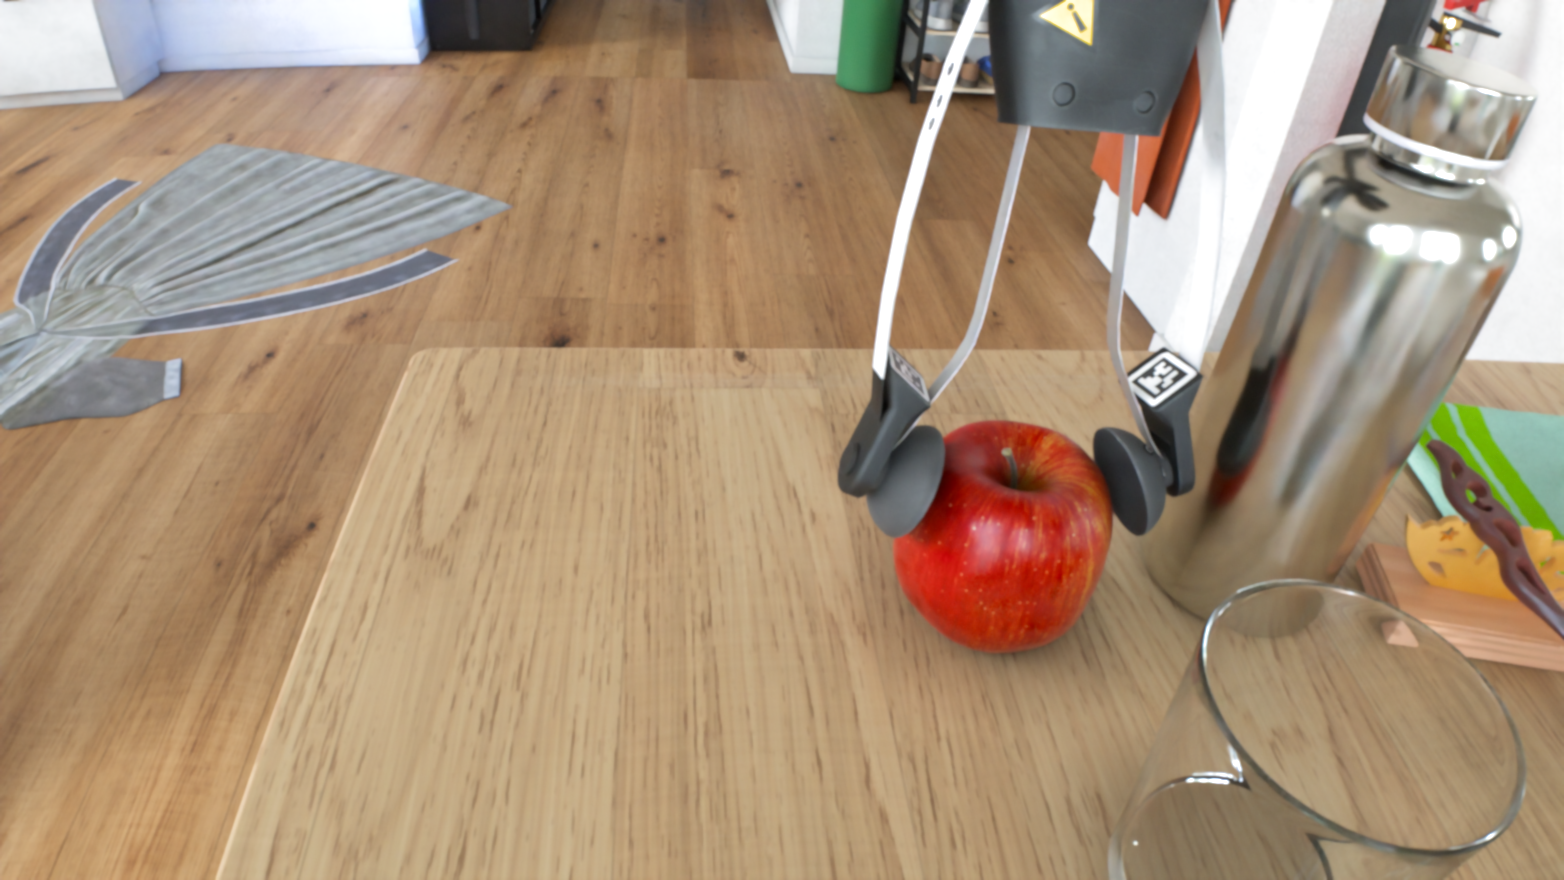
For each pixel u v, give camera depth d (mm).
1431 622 329
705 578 347
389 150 2601
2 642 1170
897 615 338
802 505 383
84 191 2336
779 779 282
